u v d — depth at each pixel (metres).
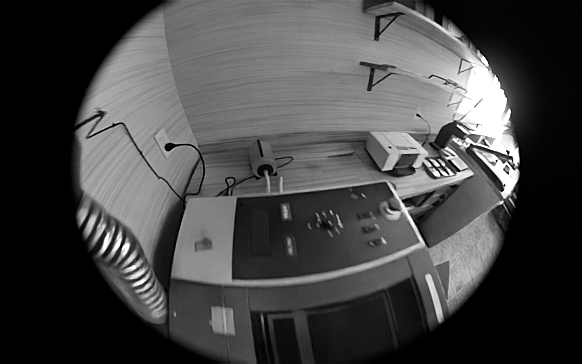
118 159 0.241
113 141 0.221
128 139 0.277
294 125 0.740
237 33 0.395
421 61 0.492
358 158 0.704
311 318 0.271
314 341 0.216
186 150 0.619
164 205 0.426
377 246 0.294
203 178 0.591
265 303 0.212
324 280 0.249
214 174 0.632
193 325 0.148
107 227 0.109
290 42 0.454
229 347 0.125
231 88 0.562
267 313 0.293
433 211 0.976
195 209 0.374
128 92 0.244
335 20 0.386
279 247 0.307
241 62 0.488
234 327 0.164
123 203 0.245
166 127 0.464
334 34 0.434
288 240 0.316
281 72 0.545
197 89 0.530
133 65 0.226
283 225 0.348
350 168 0.652
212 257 0.279
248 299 0.217
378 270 0.252
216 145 0.716
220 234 0.325
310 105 0.671
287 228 0.342
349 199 0.401
